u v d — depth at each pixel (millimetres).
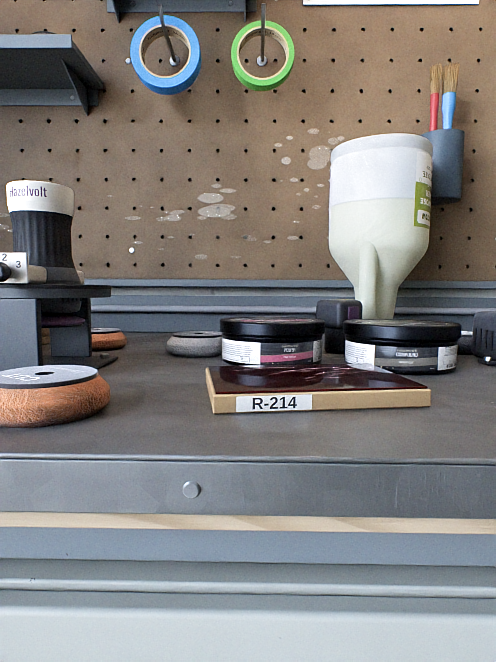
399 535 263
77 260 791
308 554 265
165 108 762
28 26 752
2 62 673
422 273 782
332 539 264
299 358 438
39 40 627
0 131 771
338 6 741
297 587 254
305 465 205
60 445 218
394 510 207
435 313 782
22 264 352
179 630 236
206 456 206
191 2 742
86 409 258
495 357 473
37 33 651
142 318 805
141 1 744
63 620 237
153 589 255
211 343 510
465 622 233
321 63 750
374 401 289
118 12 742
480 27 741
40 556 268
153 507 208
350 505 207
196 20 747
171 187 775
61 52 644
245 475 206
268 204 775
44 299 391
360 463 205
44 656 239
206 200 776
